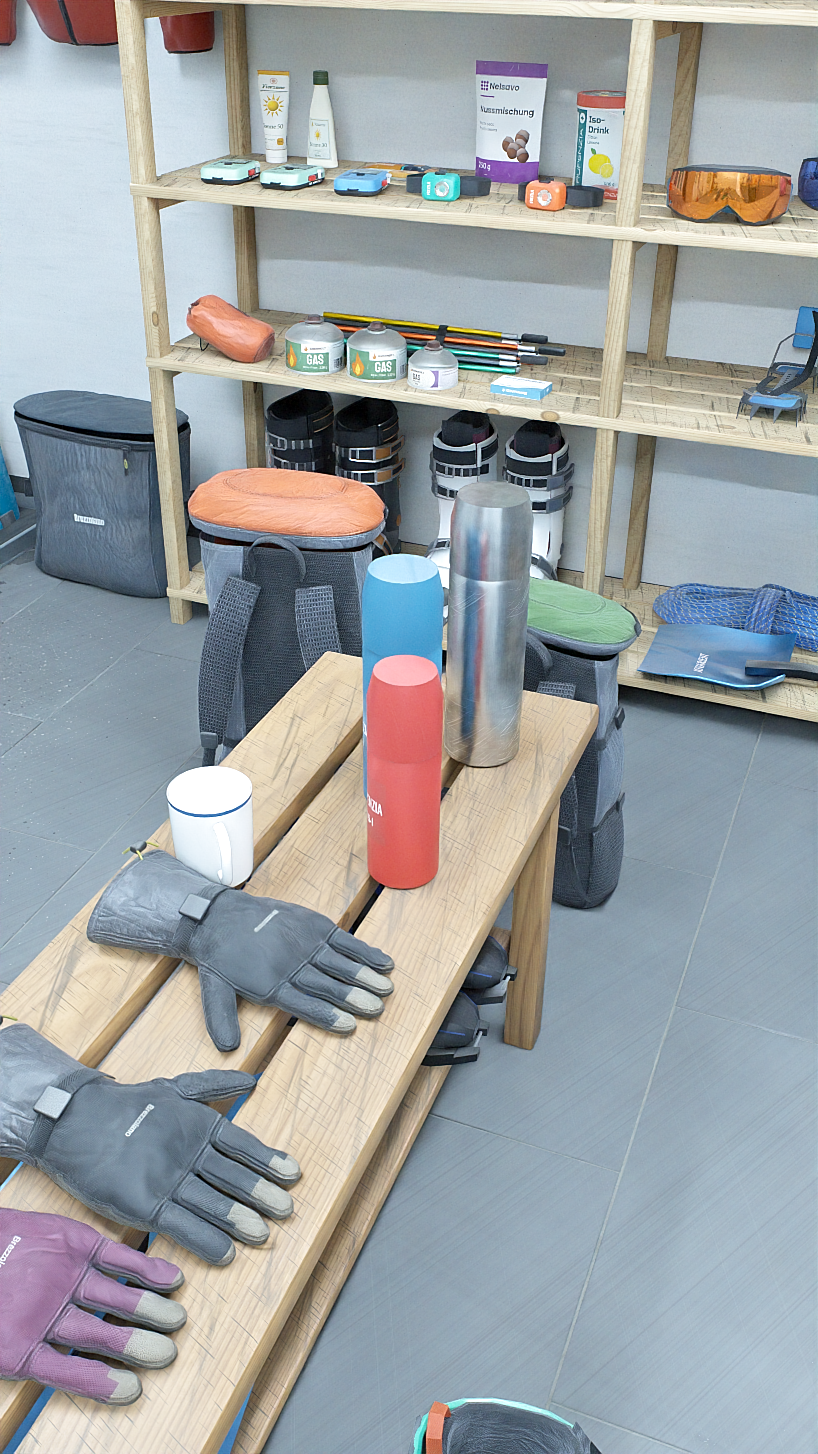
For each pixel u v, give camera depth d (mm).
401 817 1235
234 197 2238
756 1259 1457
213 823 1228
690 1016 1778
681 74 2229
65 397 2797
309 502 1814
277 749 1494
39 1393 868
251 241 2675
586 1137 1600
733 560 2659
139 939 1176
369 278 2650
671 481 2627
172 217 2741
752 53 2216
